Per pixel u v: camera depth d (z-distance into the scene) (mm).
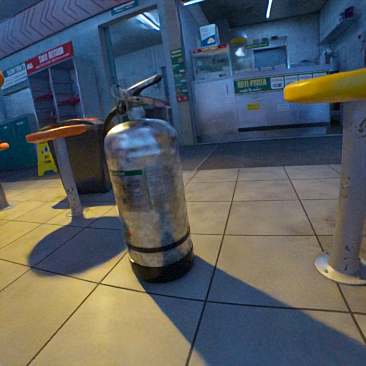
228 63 3096
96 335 414
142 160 457
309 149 1885
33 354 381
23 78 3689
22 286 585
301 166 1401
